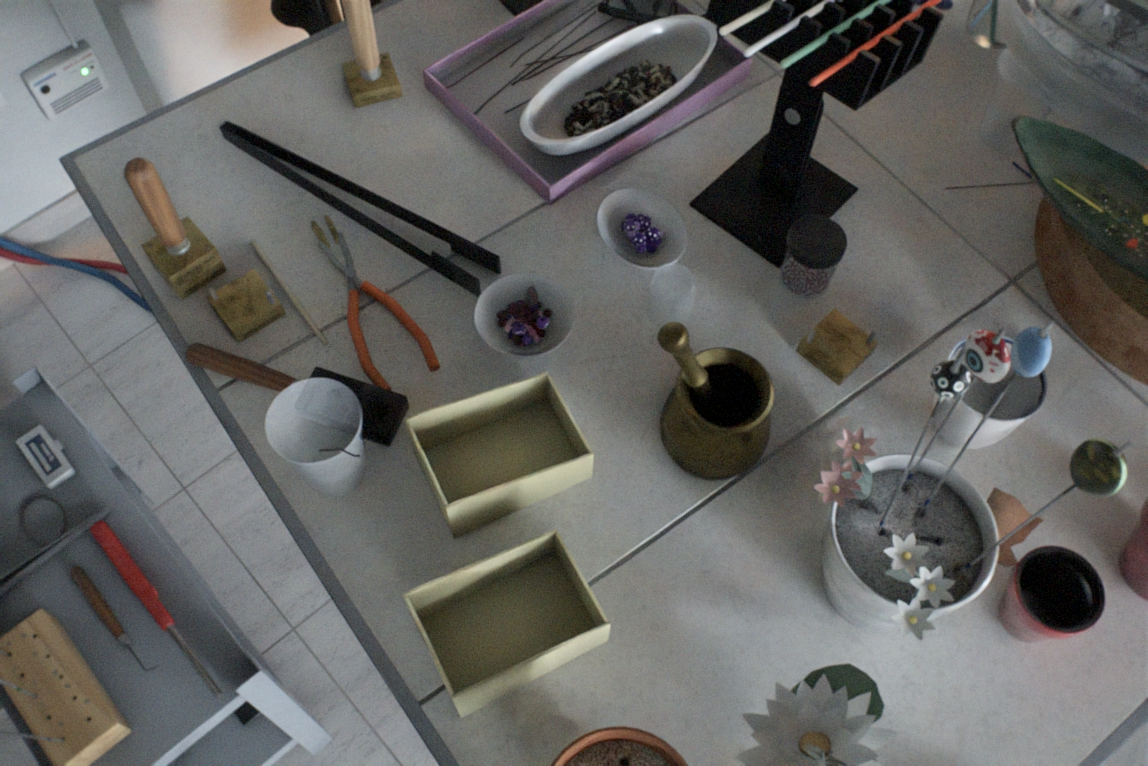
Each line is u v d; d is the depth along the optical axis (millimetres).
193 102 1065
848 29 784
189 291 943
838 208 999
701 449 816
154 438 1706
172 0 1595
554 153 1001
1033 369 577
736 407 882
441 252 974
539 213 997
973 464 872
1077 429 889
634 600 811
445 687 778
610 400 898
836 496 696
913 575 632
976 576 725
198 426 1718
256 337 926
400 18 1129
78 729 1080
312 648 1538
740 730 763
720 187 1009
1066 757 754
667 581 819
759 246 975
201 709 1133
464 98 1066
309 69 1089
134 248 973
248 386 901
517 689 776
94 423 1718
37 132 1743
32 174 1792
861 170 1029
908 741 760
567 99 1048
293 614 1564
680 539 836
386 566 822
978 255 979
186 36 1659
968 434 824
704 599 812
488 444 873
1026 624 750
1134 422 893
